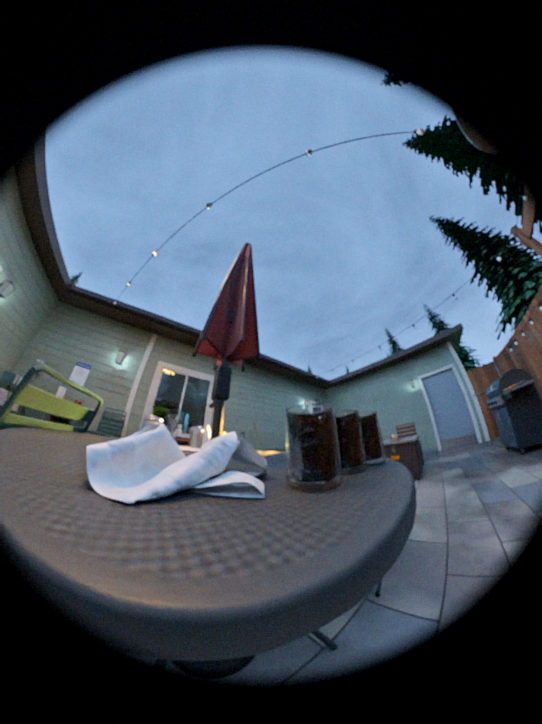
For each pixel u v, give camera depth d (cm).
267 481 21.2
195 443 73.6
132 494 8.7
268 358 403.3
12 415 12.3
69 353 179.2
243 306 65.1
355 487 14.8
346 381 534.4
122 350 246.3
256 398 397.6
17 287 79.4
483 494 45.9
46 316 156.3
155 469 15.8
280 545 6.2
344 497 12.5
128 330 265.2
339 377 526.6
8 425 11.2
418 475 136.4
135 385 241.8
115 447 11.7
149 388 256.9
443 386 275.7
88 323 214.3
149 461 15.3
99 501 6.7
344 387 540.5
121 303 225.5
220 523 8.5
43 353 145.8
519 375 69.9
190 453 50.4
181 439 221.1
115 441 12.2
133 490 9.2
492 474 59.4
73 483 7.2
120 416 200.6
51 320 164.1
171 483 11.8
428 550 33.2
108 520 5.2
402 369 380.2
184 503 10.9
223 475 18.2
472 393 206.3
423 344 311.7
